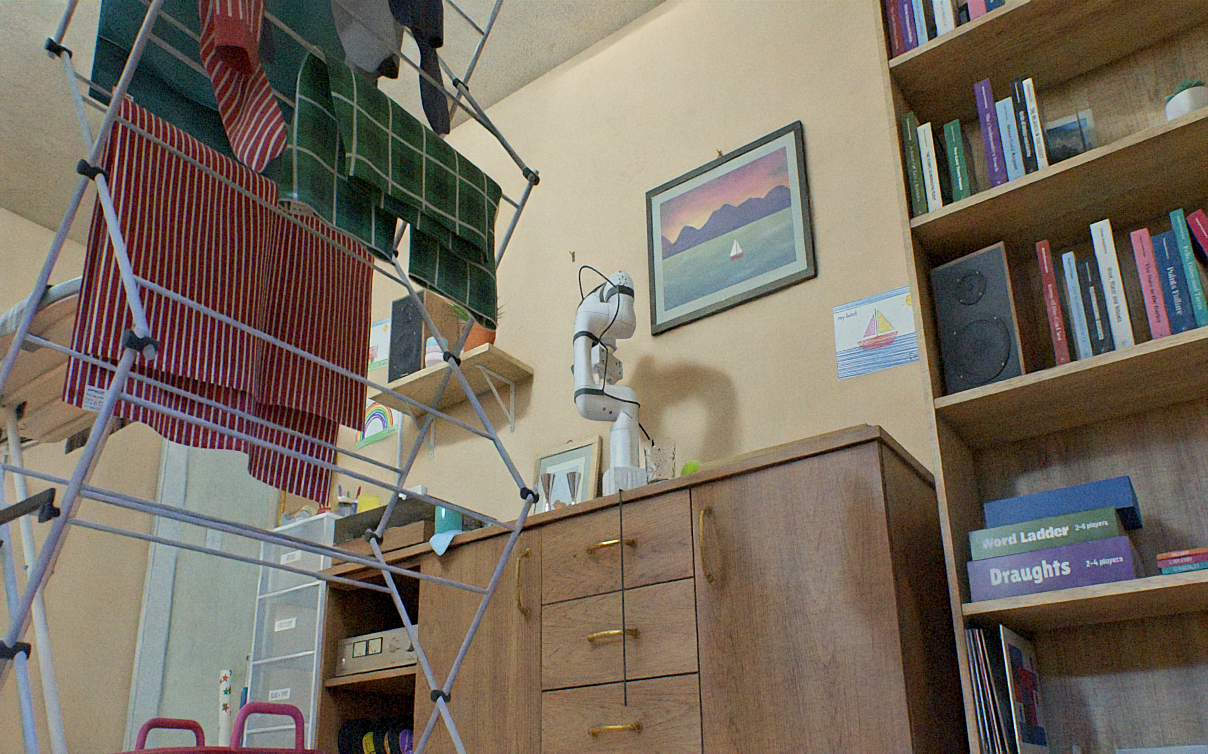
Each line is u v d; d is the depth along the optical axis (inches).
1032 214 78.60
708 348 106.78
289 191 41.81
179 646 174.35
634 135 121.97
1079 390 72.36
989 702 67.59
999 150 77.66
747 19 114.76
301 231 54.77
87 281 44.43
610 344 106.48
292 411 53.87
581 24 127.54
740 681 75.42
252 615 188.50
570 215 125.81
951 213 78.14
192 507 181.85
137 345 32.58
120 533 41.54
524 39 129.77
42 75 133.70
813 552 74.18
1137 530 75.01
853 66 103.68
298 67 58.98
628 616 83.55
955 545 72.30
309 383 53.02
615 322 97.41
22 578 153.86
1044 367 79.85
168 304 46.23
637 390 111.70
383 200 45.74
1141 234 69.52
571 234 124.84
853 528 72.61
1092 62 84.96
